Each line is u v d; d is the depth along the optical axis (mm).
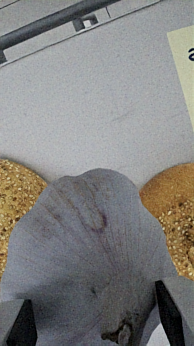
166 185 259
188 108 267
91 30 261
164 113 270
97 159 280
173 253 255
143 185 282
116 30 259
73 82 269
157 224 158
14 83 272
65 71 268
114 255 141
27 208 261
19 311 132
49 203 151
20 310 132
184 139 273
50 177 286
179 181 257
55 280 140
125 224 147
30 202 262
